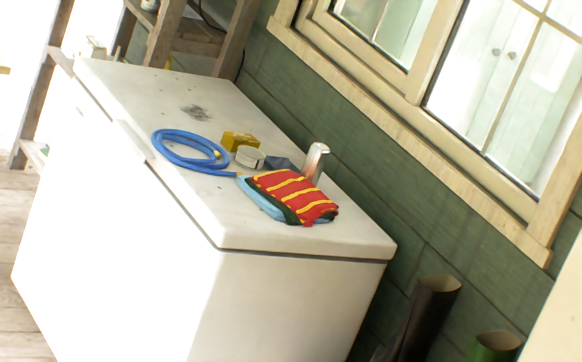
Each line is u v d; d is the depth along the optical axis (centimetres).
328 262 357.8
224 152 380.7
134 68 424.5
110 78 407.9
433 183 373.8
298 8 442.8
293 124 434.0
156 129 382.3
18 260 440.0
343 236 358.8
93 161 400.5
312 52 425.7
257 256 344.5
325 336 371.5
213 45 455.6
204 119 404.2
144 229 370.3
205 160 366.4
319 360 375.1
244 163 378.3
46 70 517.5
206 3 487.6
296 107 433.4
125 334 373.9
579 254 227.6
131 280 373.9
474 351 329.6
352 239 359.4
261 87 451.9
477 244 356.8
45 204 426.3
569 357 227.3
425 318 351.0
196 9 479.6
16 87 614.6
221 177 366.4
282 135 416.0
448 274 357.0
